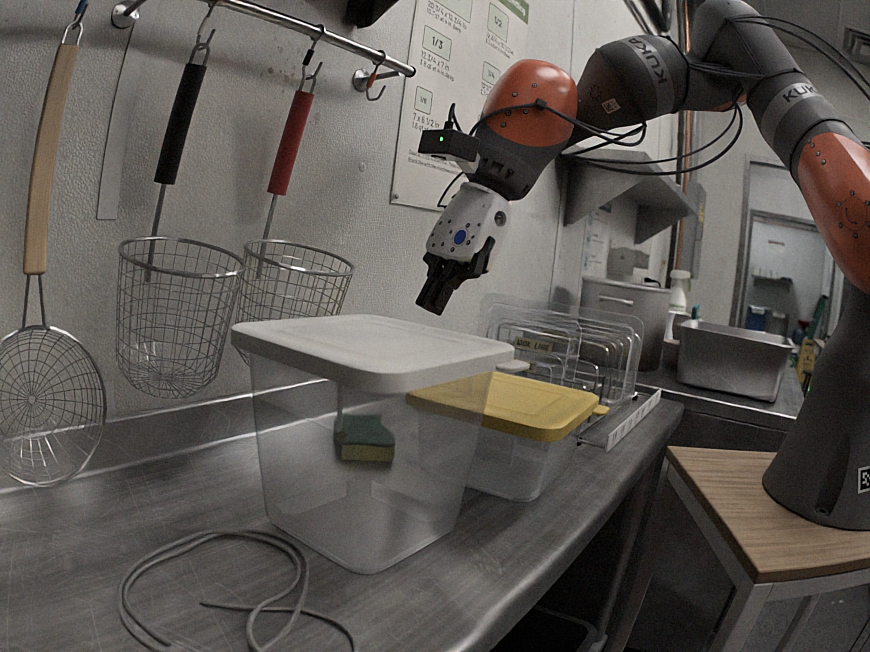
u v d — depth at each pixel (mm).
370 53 663
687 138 2789
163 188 507
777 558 431
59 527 386
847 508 473
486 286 1209
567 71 1391
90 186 469
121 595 324
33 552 332
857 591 1557
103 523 419
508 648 1157
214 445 655
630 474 721
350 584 416
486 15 1007
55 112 345
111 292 519
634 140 2033
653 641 1269
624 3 1772
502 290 1276
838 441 505
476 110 1043
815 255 7321
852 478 479
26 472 429
